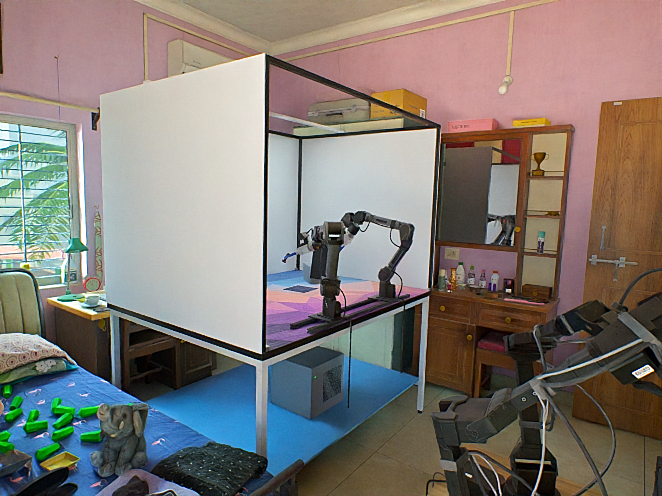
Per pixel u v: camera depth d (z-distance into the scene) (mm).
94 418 1742
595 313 798
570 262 2888
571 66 2804
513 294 3005
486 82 3125
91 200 3057
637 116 2489
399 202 2824
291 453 1934
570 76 2811
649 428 2568
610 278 2622
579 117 2798
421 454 2344
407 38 3462
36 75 2720
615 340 555
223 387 2586
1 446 1489
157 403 2364
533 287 2908
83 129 2973
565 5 2799
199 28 3647
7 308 2376
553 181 2893
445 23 3258
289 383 2305
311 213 3276
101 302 2662
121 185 2021
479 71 3149
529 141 2871
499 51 3058
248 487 1352
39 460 1457
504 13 3020
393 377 2805
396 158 2814
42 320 2523
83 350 2618
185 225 1742
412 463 2261
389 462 2264
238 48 4002
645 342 512
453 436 643
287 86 4241
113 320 2197
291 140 3209
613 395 2659
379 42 3612
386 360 3132
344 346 3343
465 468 1159
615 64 2664
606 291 2639
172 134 1752
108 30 3049
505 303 2753
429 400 2988
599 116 2733
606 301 2643
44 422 1657
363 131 2926
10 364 2011
